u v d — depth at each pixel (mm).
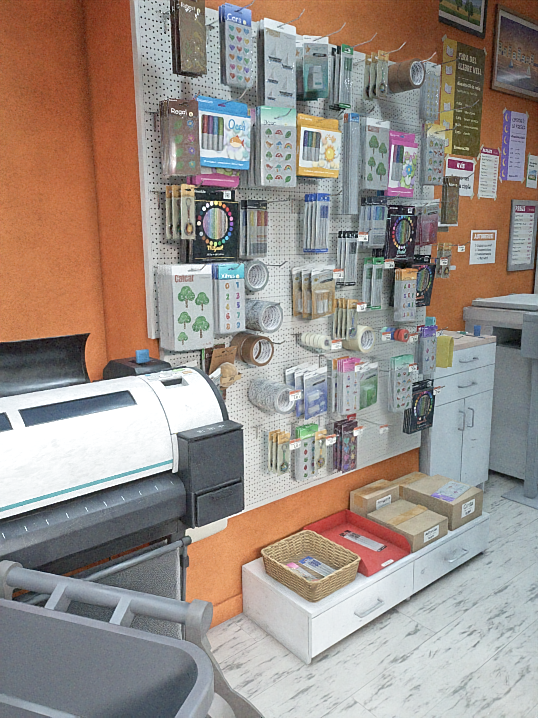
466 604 2321
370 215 2202
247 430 2144
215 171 1779
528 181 4005
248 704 882
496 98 3625
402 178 2318
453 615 2255
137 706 848
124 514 1377
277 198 2085
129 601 929
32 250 1988
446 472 3017
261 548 2314
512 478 3526
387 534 2381
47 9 1921
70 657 875
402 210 2340
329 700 1848
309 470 2240
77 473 1323
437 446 2931
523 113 3844
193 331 1725
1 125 1878
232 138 1756
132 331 2015
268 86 1821
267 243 2084
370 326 2507
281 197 2096
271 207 2073
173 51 1646
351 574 2104
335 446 2283
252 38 1921
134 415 1439
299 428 2185
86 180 2072
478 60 3449
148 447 1435
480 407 3145
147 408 1468
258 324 1852
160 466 1463
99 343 2185
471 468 3172
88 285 2128
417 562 2315
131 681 844
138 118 1729
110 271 2087
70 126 2013
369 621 2221
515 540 2807
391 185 2285
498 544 2770
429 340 2502
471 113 3480
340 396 2213
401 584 2263
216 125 1714
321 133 1976
